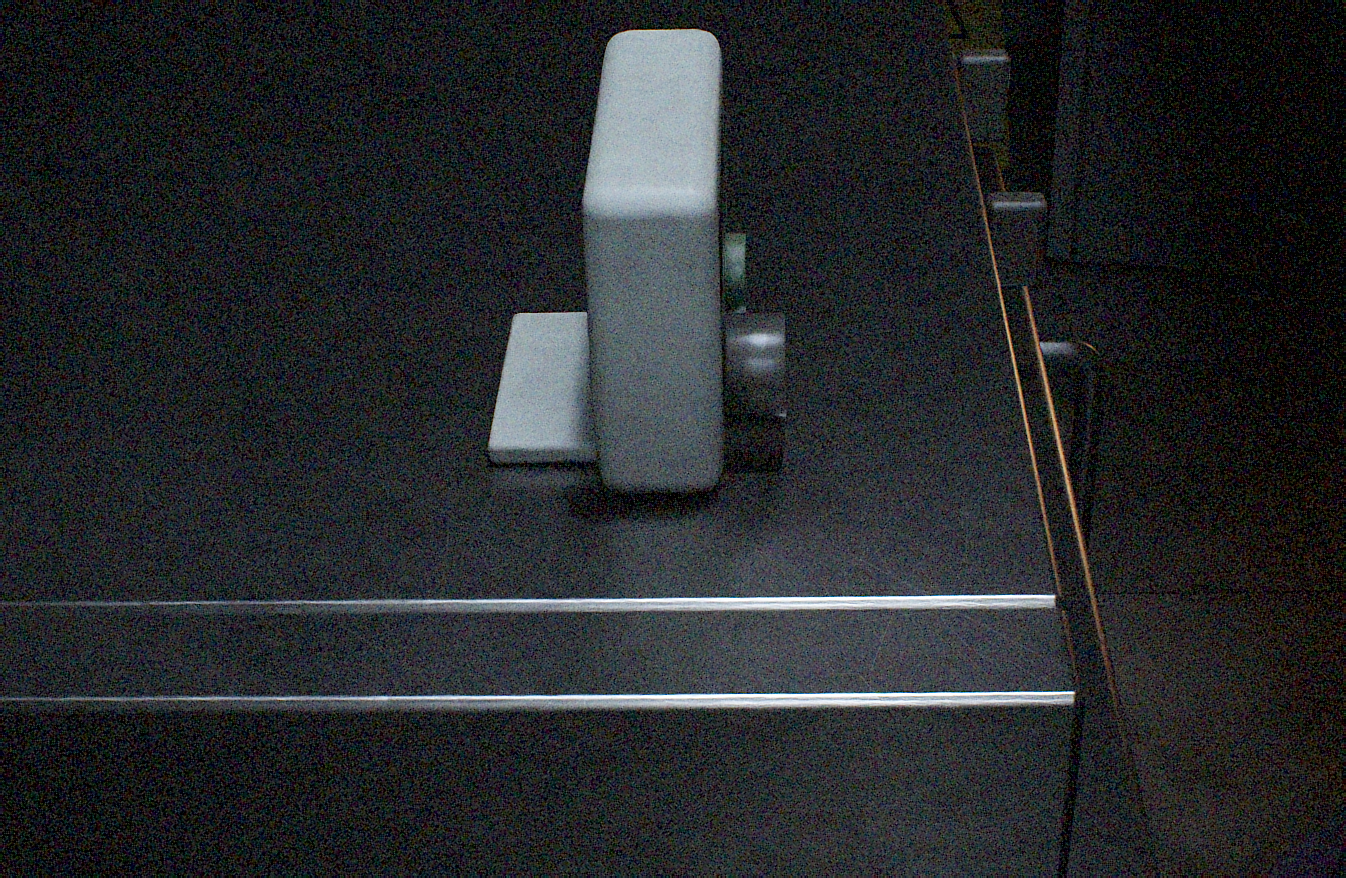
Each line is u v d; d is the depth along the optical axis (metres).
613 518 0.439
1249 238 3.406
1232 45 3.231
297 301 0.522
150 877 0.419
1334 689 2.586
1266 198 3.359
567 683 0.394
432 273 0.532
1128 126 3.351
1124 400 3.163
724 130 0.461
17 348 0.507
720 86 0.457
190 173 0.587
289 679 0.397
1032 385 0.708
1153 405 3.149
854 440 0.461
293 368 0.495
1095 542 2.861
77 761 0.401
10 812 0.410
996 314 0.506
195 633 0.410
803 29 0.662
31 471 0.461
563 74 0.637
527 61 0.647
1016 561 0.422
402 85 0.634
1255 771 2.466
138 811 0.409
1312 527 2.874
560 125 0.606
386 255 0.541
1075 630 0.596
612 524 0.437
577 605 0.415
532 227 0.552
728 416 0.448
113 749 0.399
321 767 0.400
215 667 0.401
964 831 0.406
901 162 0.578
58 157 0.599
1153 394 3.175
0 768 0.403
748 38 0.657
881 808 0.403
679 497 0.445
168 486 0.454
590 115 0.611
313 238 0.551
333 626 0.411
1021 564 0.421
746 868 0.413
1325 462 3.007
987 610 0.409
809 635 0.404
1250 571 2.795
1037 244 0.669
